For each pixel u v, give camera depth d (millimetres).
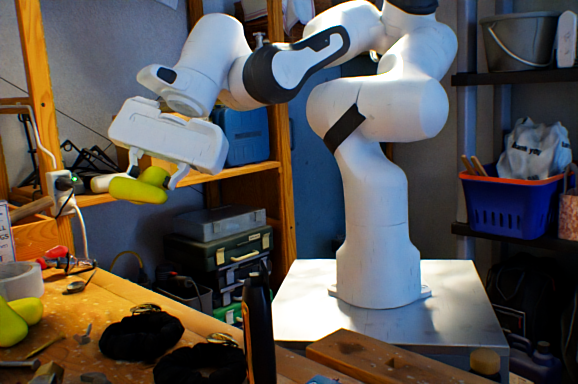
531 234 1793
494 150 2216
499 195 1822
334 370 609
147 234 2205
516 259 2094
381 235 907
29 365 643
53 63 1875
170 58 2199
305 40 942
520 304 1955
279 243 2212
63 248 1049
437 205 2586
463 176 1892
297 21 2142
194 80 885
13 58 1783
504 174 1985
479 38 2291
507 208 1815
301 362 630
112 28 2013
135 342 660
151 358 659
